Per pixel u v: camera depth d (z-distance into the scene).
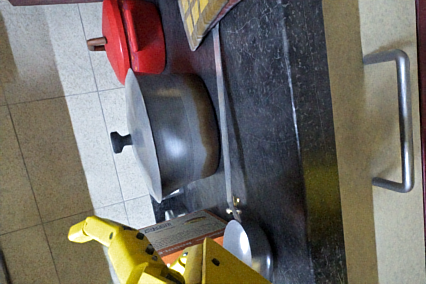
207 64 0.358
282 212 0.263
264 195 0.290
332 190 0.235
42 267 0.711
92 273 0.756
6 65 0.641
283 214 0.262
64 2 0.627
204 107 0.361
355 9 0.268
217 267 0.141
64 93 0.688
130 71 0.367
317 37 0.214
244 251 0.341
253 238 0.281
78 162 0.715
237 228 0.337
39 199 0.693
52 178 0.698
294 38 0.207
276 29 0.212
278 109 0.233
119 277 0.124
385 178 0.306
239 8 0.255
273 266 0.306
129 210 0.772
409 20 0.294
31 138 0.673
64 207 0.715
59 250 0.721
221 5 0.256
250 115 0.280
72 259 0.734
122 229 0.150
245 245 0.342
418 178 0.325
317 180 0.229
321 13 0.213
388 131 0.300
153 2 0.551
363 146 0.290
